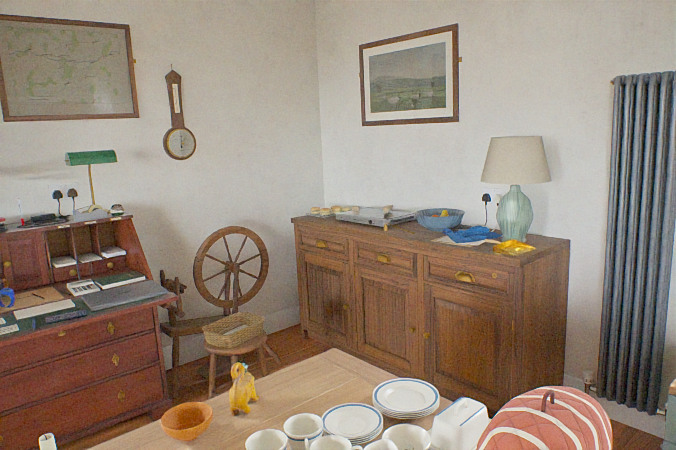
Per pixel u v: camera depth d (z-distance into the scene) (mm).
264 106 3431
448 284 2471
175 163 3061
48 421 2247
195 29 3043
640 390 2181
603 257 2347
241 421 1230
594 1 2191
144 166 2938
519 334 2209
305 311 3470
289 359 3234
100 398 2393
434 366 2634
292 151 3630
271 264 3623
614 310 2215
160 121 2969
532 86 2476
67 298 2248
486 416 1120
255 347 2415
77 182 2705
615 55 2164
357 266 2974
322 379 1422
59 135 2619
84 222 2451
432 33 2855
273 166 3537
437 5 2818
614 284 2198
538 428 813
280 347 3421
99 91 2717
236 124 3306
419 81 2992
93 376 2360
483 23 2620
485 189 2769
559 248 2360
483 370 2394
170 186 3057
